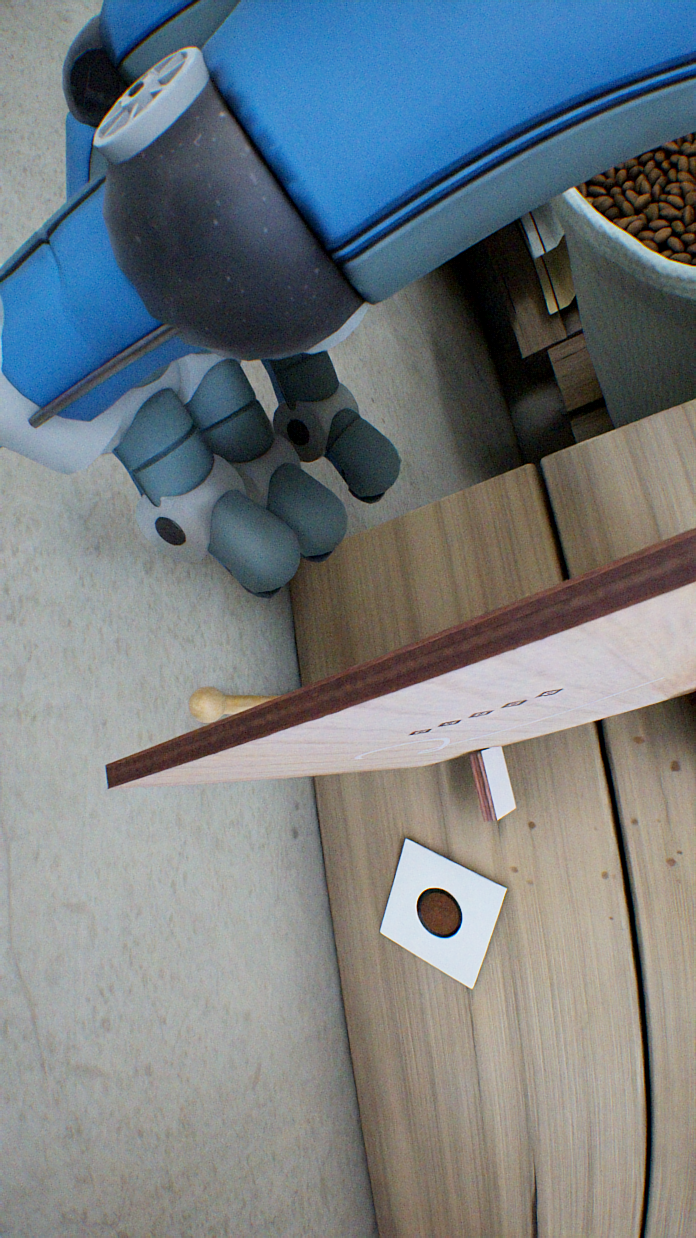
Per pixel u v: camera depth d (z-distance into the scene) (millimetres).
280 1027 222
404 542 254
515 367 1005
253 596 278
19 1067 136
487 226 57
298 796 270
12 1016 140
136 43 55
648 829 179
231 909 219
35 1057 141
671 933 170
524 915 204
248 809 241
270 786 256
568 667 78
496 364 1024
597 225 285
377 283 60
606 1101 174
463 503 236
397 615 253
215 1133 181
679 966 167
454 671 66
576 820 196
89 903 171
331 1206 212
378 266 57
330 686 77
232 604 264
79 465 98
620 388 478
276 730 83
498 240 913
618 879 185
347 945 254
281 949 235
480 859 218
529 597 61
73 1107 144
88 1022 158
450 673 66
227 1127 186
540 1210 178
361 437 181
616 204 355
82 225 62
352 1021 249
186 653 233
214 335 64
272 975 227
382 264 57
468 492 235
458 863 224
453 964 217
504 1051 201
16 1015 141
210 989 200
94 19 58
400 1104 227
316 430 180
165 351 75
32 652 177
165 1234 147
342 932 257
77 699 187
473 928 214
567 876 196
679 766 175
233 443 162
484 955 210
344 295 63
